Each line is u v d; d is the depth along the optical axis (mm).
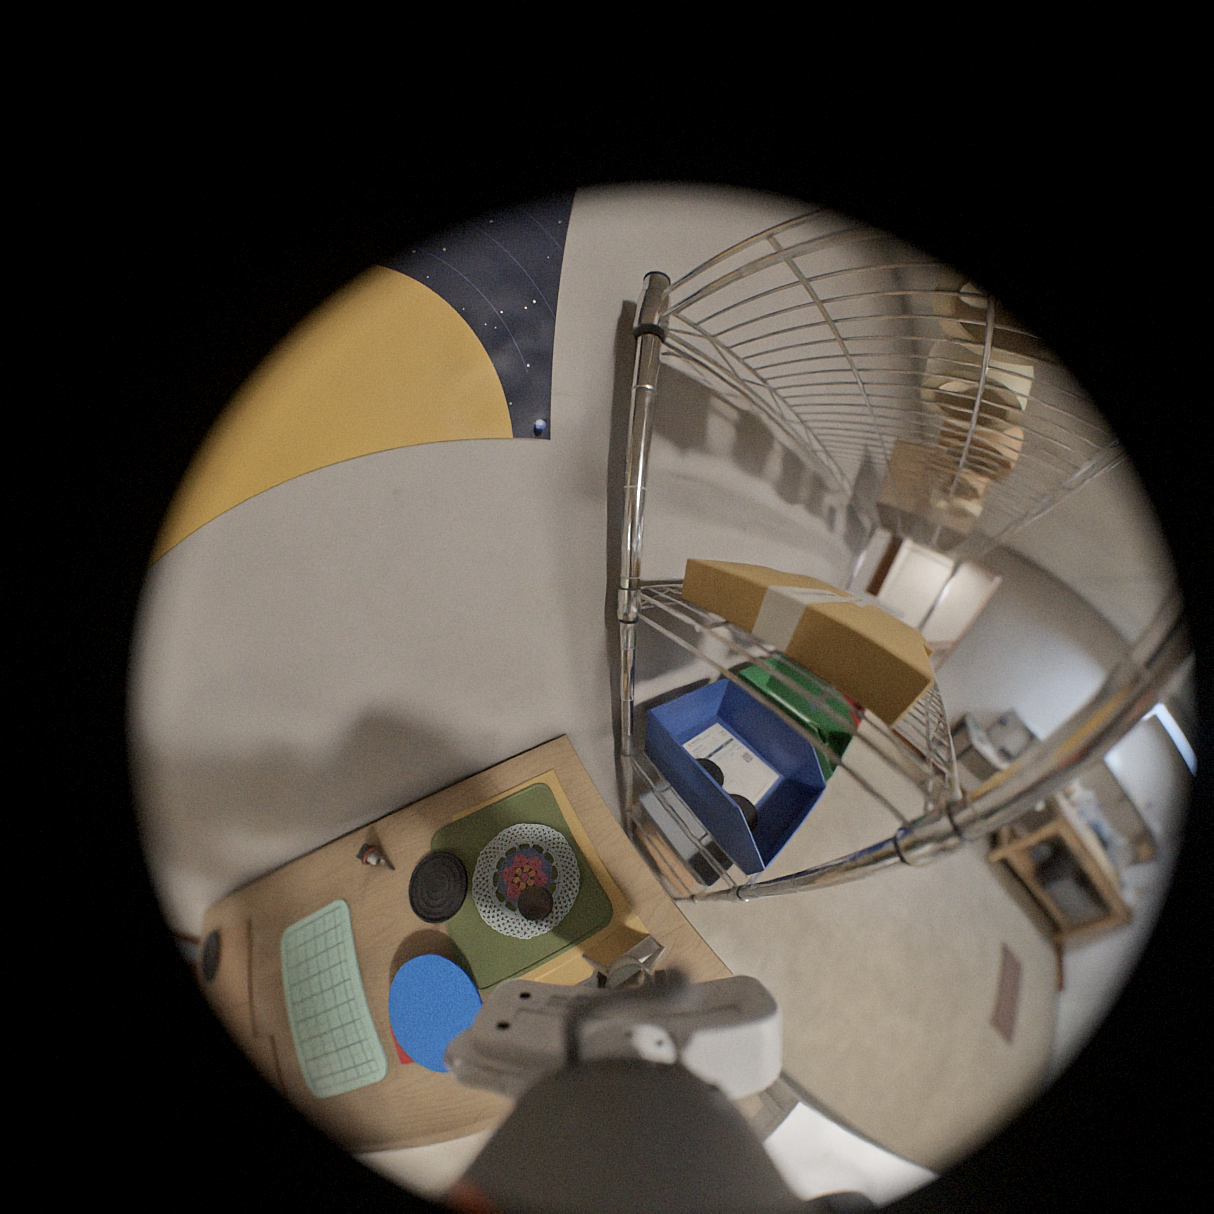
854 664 136
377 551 102
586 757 499
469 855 227
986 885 813
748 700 526
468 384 59
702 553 333
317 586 76
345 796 172
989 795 57
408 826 227
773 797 469
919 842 90
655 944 197
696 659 522
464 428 84
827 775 453
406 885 175
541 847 257
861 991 585
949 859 1054
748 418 190
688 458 208
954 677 1423
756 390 158
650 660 431
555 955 173
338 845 165
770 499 321
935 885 932
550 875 233
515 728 330
